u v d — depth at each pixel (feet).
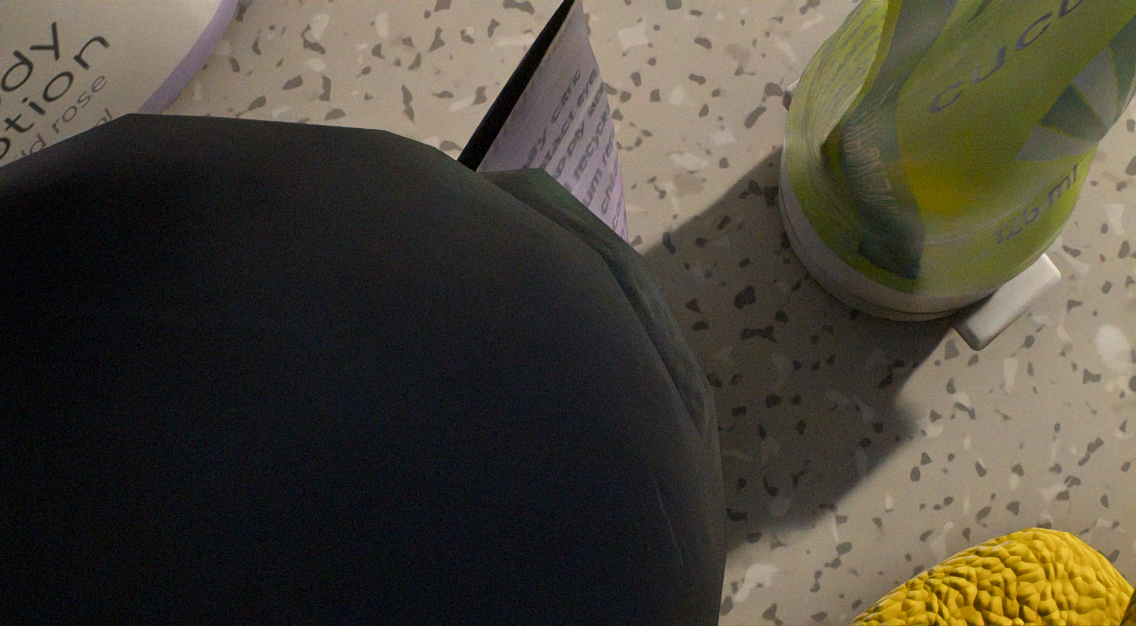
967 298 0.481
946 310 0.505
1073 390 0.531
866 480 0.531
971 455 0.530
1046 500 0.525
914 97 0.299
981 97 0.328
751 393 0.539
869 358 0.539
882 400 0.536
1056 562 0.491
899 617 0.489
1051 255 0.541
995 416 0.532
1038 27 0.315
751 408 0.538
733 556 0.529
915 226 0.378
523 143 0.300
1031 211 0.425
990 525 0.525
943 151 0.339
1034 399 0.532
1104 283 0.537
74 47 0.469
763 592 0.527
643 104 0.560
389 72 0.569
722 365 0.542
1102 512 0.523
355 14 0.574
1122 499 0.523
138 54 0.509
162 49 0.522
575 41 0.299
